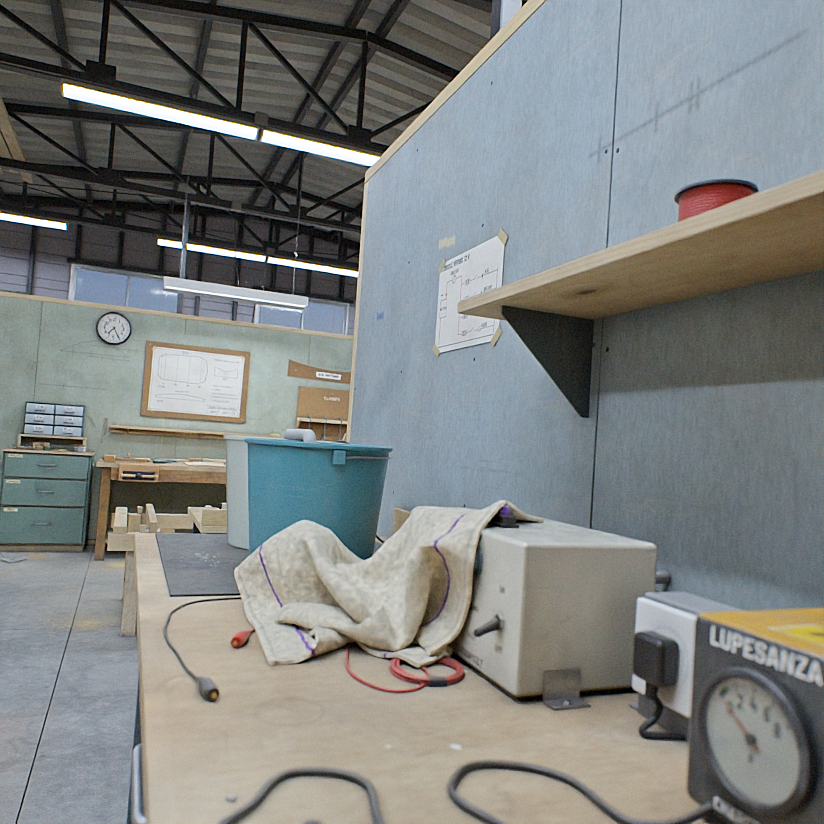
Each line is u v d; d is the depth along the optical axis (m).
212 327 6.638
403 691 0.646
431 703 0.626
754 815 0.411
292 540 0.892
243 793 0.448
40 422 5.911
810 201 0.525
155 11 4.657
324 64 5.753
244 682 0.646
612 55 1.057
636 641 0.595
